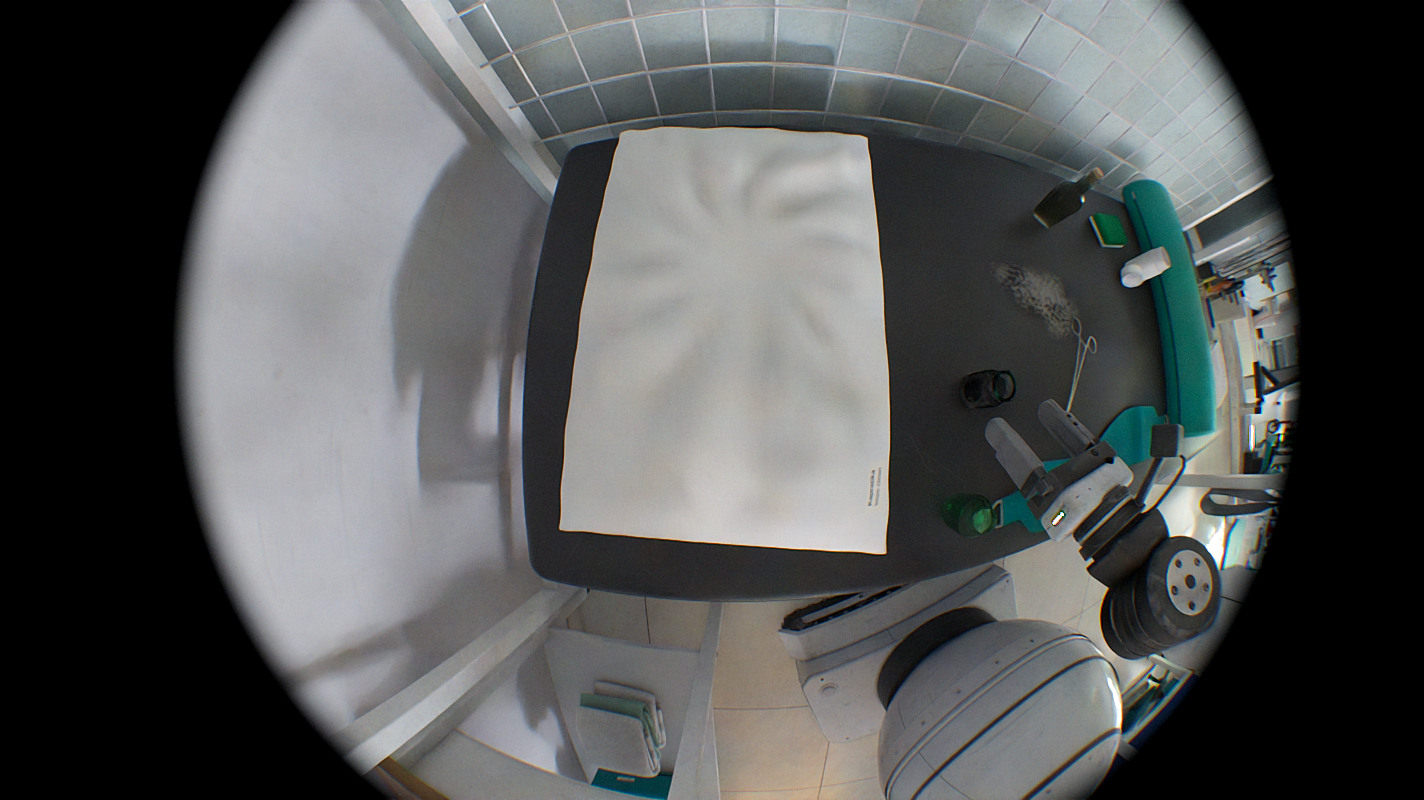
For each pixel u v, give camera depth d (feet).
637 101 1.682
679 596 1.049
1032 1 0.663
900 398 1.161
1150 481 0.366
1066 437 0.756
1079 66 0.873
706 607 2.624
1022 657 0.938
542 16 0.972
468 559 1.457
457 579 1.310
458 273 1.626
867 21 1.115
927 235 1.290
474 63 0.949
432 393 1.417
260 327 0.400
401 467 1.123
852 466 0.859
